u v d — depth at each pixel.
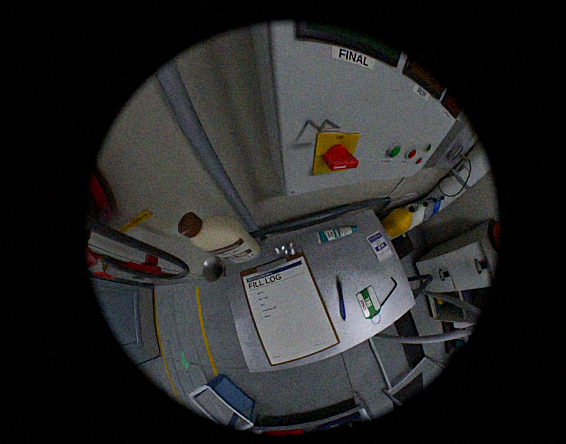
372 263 0.352
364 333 0.253
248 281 0.338
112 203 0.124
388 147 0.142
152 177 0.161
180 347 0.648
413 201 0.909
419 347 0.536
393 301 0.286
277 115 0.090
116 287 0.417
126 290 0.522
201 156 0.153
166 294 0.916
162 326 0.722
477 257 0.272
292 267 0.355
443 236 0.833
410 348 0.565
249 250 0.302
